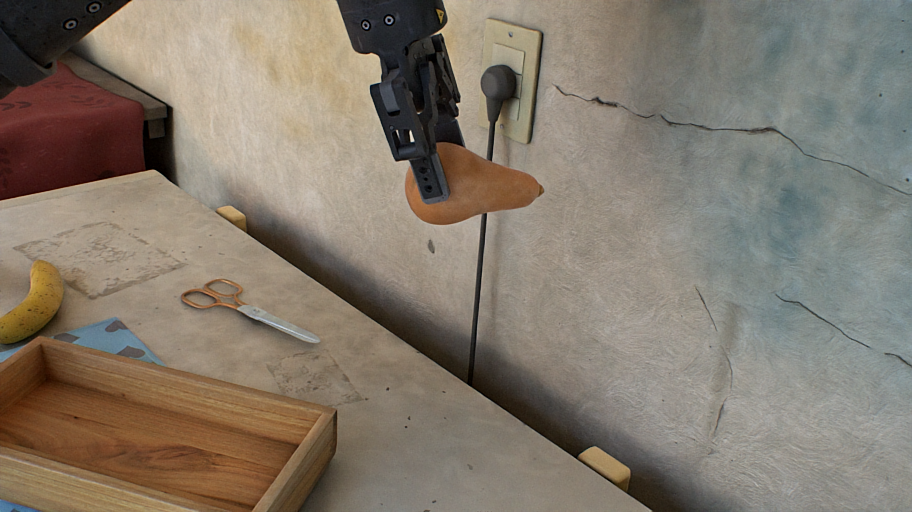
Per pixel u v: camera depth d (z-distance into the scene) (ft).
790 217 2.307
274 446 2.479
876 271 2.172
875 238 2.152
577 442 3.164
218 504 2.258
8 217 3.791
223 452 2.440
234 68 4.326
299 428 2.469
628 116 2.613
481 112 3.054
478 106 3.088
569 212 2.895
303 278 3.479
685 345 2.680
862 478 2.350
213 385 2.496
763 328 2.457
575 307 2.991
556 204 2.930
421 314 3.684
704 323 2.605
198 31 4.506
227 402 2.506
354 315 3.247
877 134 2.082
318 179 4.013
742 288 2.474
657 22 2.453
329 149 3.878
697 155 2.469
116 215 3.886
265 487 2.326
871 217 2.145
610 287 2.847
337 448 2.554
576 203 2.861
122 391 2.613
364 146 3.671
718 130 2.398
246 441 2.489
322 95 3.806
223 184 4.755
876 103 2.065
